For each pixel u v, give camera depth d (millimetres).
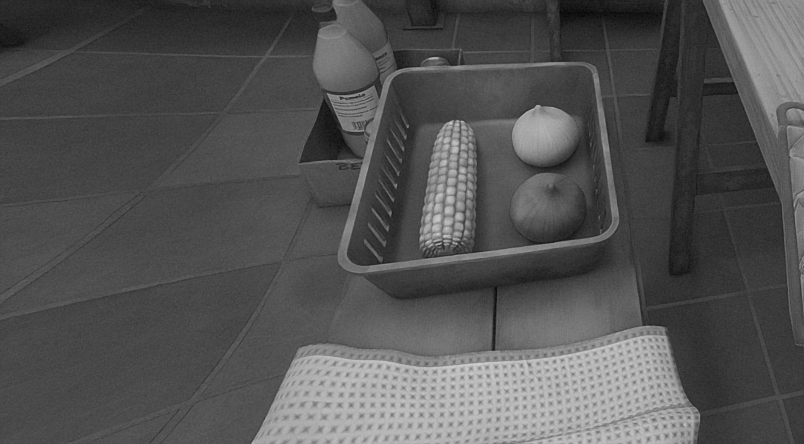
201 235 986
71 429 819
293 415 427
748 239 1163
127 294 920
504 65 652
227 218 1010
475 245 556
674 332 988
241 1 1416
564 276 544
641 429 436
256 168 1090
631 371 491
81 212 1010
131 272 942
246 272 944
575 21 1642
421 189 594
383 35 1119
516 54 1483
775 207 1240
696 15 824
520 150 616
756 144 1382
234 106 1196
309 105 1228
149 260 955
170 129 1137
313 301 919
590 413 460
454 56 1275
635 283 559
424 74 625
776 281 1100
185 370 850
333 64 986
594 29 1629
